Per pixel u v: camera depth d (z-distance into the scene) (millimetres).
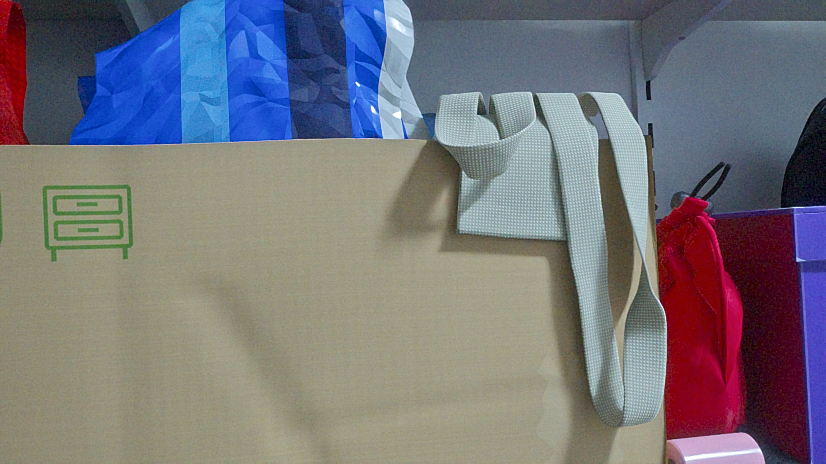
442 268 466
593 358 472
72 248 432
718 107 872
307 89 476
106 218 436
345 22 478
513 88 834
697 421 522
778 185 882
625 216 487
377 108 483
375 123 482
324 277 455
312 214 455
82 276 433
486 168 447
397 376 461
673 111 863
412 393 462
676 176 862
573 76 845
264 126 475
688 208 528
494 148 440
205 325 445
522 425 472
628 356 463
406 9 487
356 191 459
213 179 446
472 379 468
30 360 429
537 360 474
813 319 509
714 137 871
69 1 699
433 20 822
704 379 512
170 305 440
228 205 447
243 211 448
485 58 830
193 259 443
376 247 460
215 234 445
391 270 462
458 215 462
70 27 762
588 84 848
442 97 485
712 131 870
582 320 468
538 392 475
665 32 794
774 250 524
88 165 434
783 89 886
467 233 462
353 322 458
